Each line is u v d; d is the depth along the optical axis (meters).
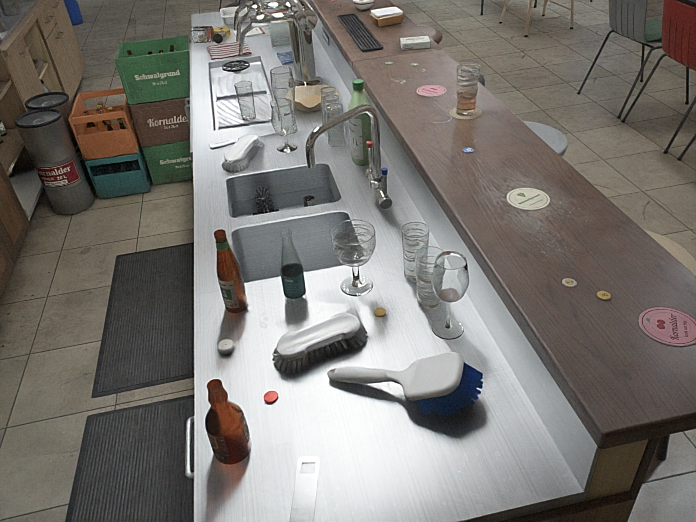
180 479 2.072
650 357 0.968
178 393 2.388
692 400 0.897
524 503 0.974
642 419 0.876
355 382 1.173
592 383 0.933
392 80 2.015
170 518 1.960
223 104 2.436
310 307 1.389
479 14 6.280
